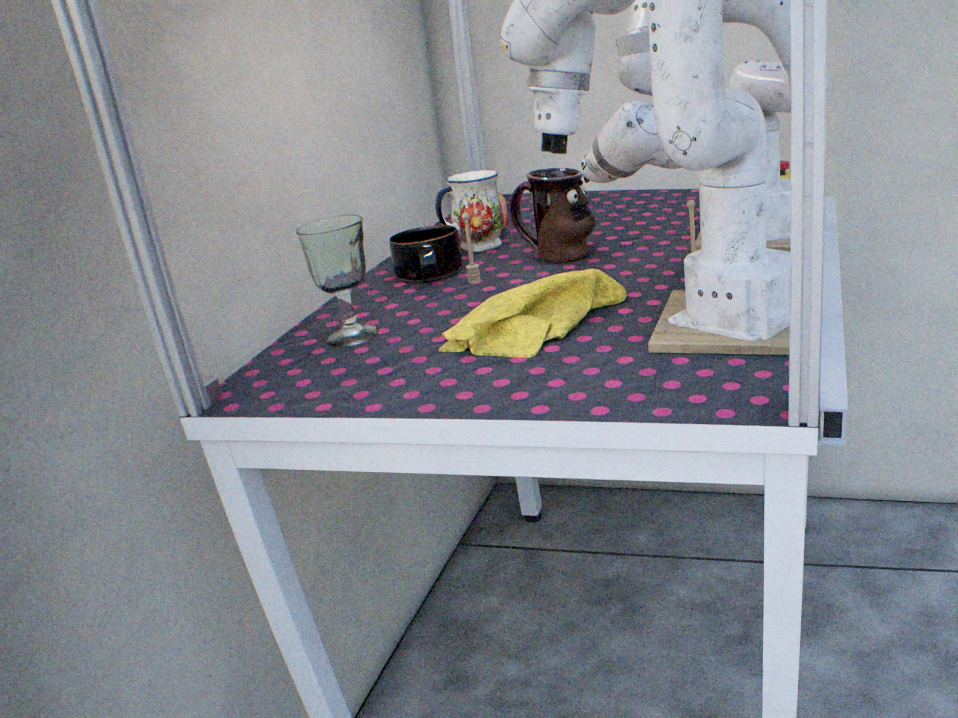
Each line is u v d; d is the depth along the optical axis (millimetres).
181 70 1047
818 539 2141
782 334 1033
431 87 1824
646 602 1957
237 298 1242
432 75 1820
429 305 1221
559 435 901
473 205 1385
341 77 1457
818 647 1812
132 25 945
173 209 1074
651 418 889
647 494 2342
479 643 1852
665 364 1003
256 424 940
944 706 1651
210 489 1210
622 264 1339
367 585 1713
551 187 1289
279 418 932
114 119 759
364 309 1225
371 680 1736
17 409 845
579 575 2048
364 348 1092
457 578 2050
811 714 1651
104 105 745
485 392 958
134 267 844
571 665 1788
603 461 924
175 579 1136
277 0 1233
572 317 1101
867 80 1718
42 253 860
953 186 1815
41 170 844
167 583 1119
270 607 1118
